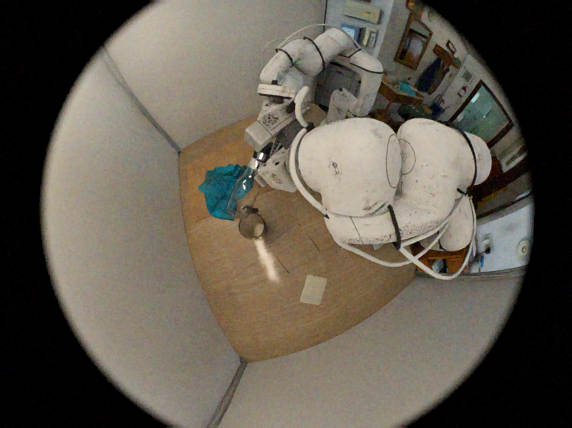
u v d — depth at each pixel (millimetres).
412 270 484
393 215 99
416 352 130
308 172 132
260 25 242
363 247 530
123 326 83
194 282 459
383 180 85
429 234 107
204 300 455
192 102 480
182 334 242
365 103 339
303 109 147
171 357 144
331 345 374
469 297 114
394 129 1719
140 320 142
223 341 386
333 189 112
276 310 467
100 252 114
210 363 241
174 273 373
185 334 253
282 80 257
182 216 575
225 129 725
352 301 467
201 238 549
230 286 494
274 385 222
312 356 346
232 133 711
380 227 106
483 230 334
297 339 425
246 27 234
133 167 297
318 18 230
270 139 145
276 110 136
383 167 80
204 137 716
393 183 89
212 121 653
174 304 294
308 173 132
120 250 184
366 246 530
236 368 314
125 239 214
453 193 75
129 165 276
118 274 149
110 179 185
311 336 428
